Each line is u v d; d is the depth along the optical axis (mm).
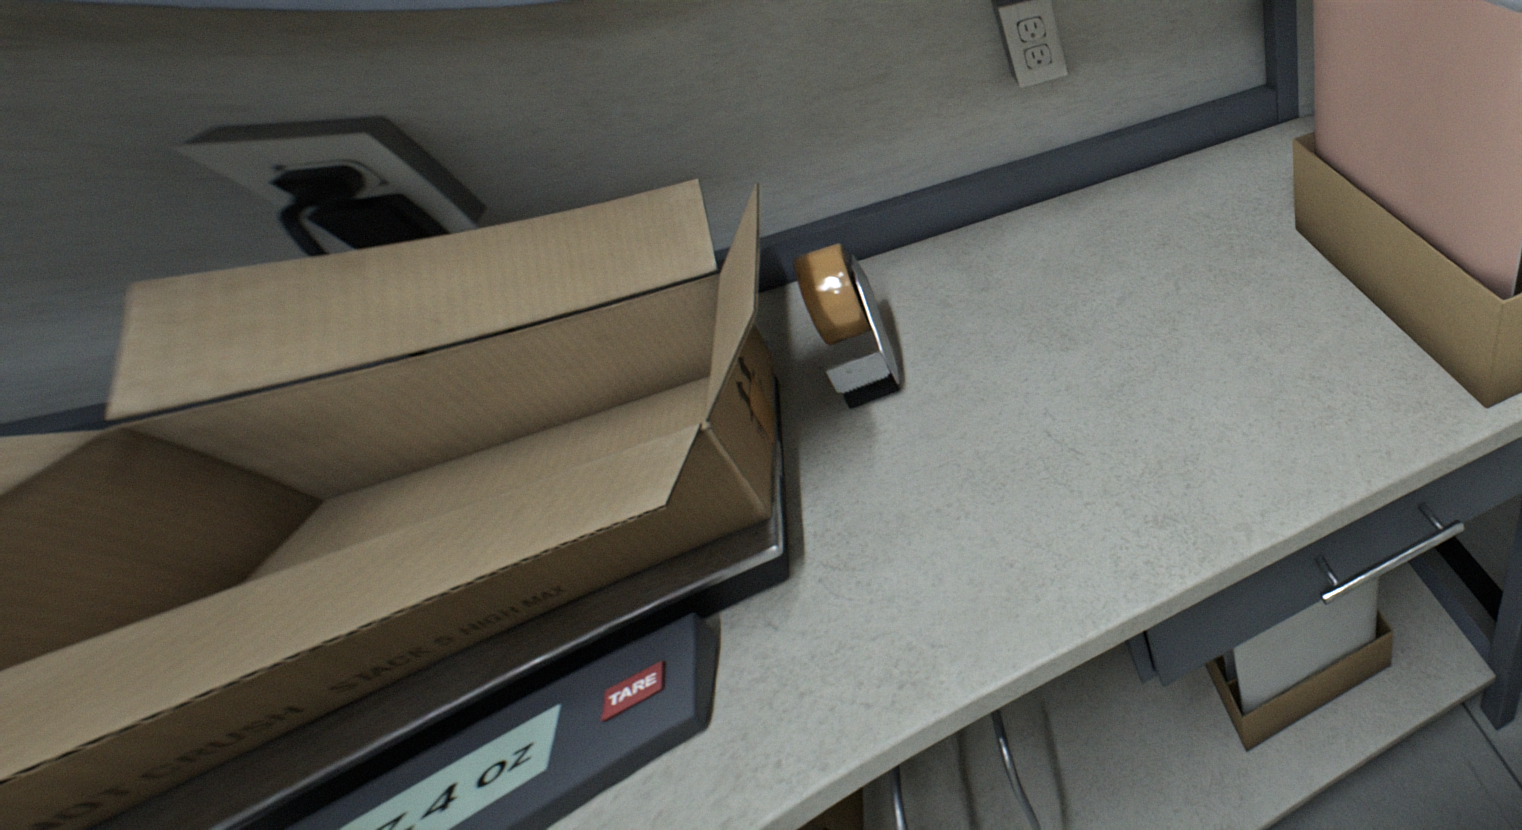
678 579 687
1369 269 943
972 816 1231
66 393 971
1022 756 1283
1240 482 778
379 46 882
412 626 648
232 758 657
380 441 795
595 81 949
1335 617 1183
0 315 931
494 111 931
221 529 756
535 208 991
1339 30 849
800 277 853
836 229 1110
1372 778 1345
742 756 634
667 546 695
